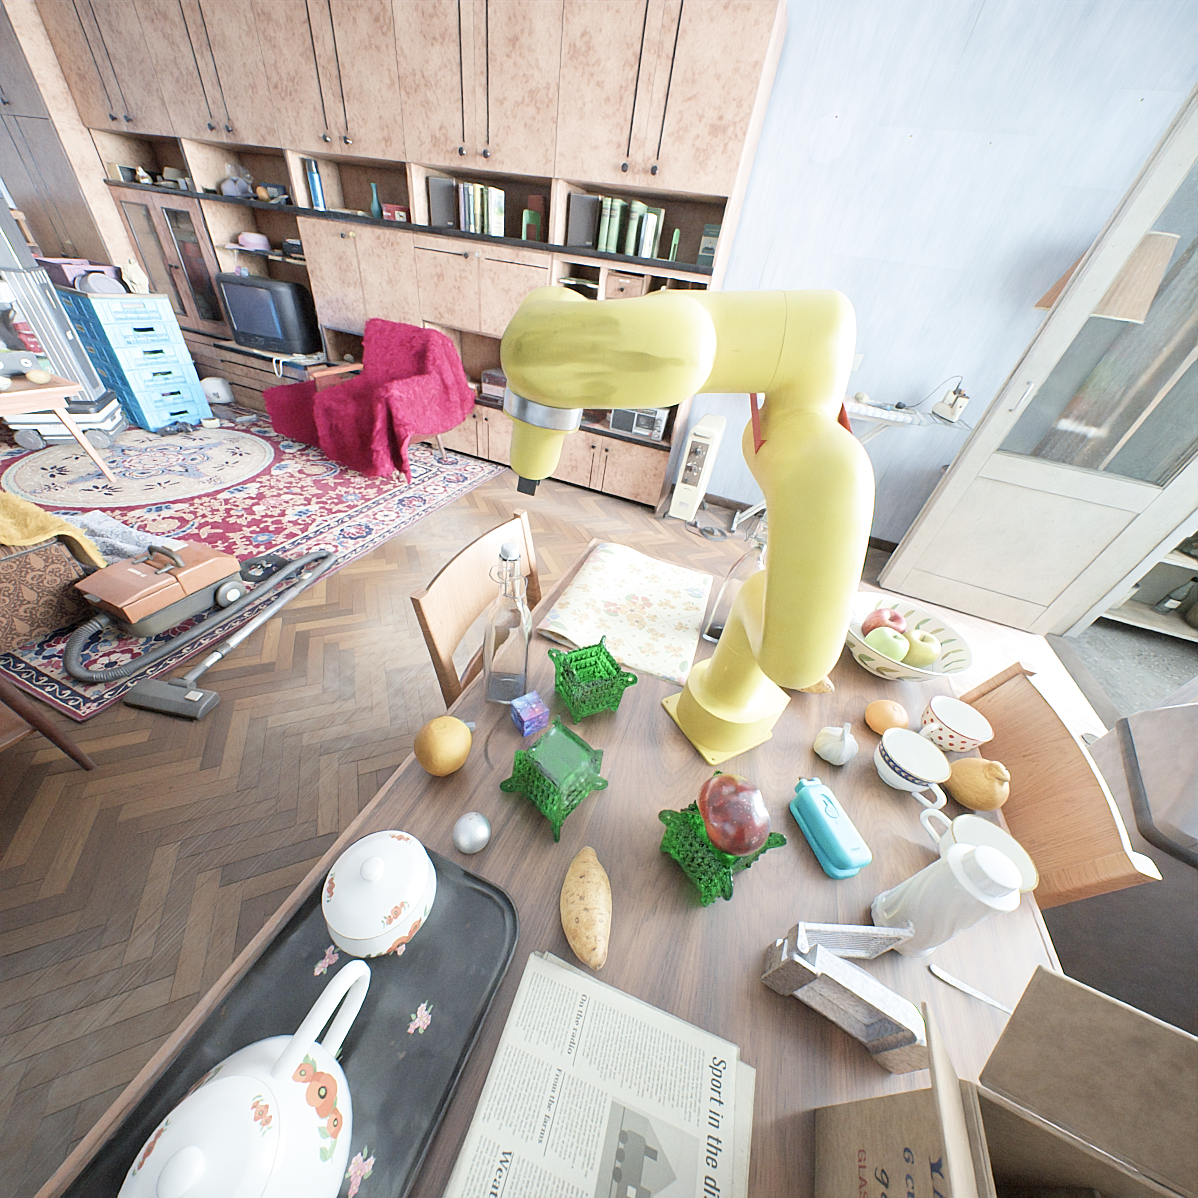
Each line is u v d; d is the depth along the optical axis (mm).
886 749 630
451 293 2729
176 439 3018
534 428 418
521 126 2171
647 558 1067
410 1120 353
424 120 2306
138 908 1031
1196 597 2495
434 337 2752
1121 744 974
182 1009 912
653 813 578
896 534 2899
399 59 2210
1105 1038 242
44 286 2421
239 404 3672
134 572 1591
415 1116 355
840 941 489
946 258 2161
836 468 332
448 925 456
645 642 834
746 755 666
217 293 3393
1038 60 1779
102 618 1528
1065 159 1881
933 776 637
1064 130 1843
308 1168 280
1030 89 1822
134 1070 841
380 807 544
